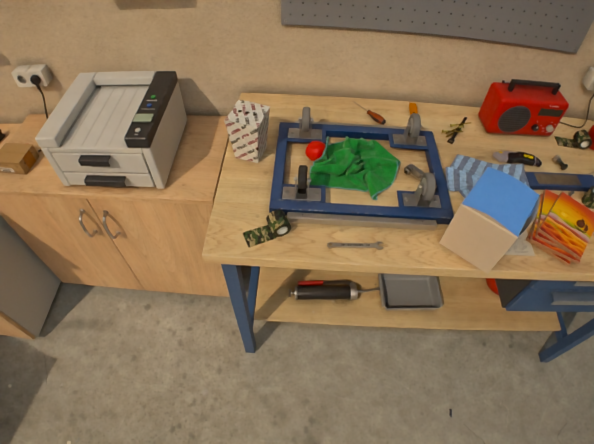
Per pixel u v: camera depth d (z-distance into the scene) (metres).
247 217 1.035
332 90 1.370
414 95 1.359
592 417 1.492
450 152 1.197
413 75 1.293
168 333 1.756
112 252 1.547
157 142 1.154
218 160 1.333
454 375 1.639
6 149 1.293
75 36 1.235
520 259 0.957
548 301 1.149
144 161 1.140
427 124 1.279
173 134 1.299
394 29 1.149
